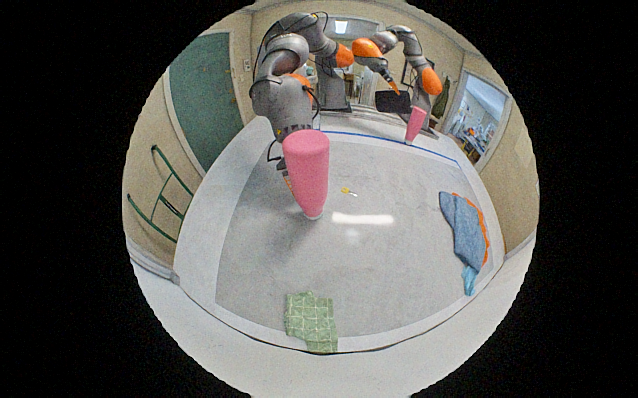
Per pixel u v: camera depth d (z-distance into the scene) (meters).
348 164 0.475
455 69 0.495
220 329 0.113
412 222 0.354
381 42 0.264
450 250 0.295
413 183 0.445
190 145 0.577
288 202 0.375
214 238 0.289
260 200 0.374
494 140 0.494
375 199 0.394
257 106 0.213
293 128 0.252
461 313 0.136
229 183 0.408
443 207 0.366
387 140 0.606
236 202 0.365
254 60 0.841
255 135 0.600
